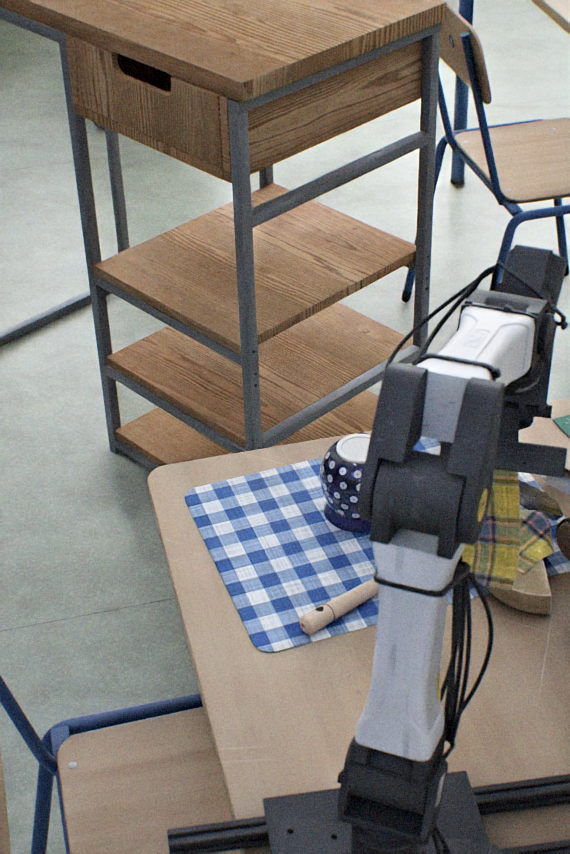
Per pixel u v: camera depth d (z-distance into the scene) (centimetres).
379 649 112.2
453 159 402.8
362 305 353.9
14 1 257.3
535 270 130.7
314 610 152.1
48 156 430.2
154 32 239.1
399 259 276.5
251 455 178.7
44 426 315.2
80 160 264.5
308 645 151.0
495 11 521.8
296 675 147.4
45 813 192.0
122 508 290.8
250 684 146.6
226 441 270.0
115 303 358.0
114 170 345.1
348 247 280.8
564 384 323.0
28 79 480.7
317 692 145.4
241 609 155.6
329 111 243.3
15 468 302.9
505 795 131.4
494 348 113.9
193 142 235.6
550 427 181.8
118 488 296.3
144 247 283.1
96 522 287.4
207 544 164.7
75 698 248.1
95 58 245.8
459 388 107.5
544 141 321.9
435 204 397.4
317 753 138.8
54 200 406.0
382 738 115.1
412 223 388.5
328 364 286.4
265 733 141.1
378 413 106.7
